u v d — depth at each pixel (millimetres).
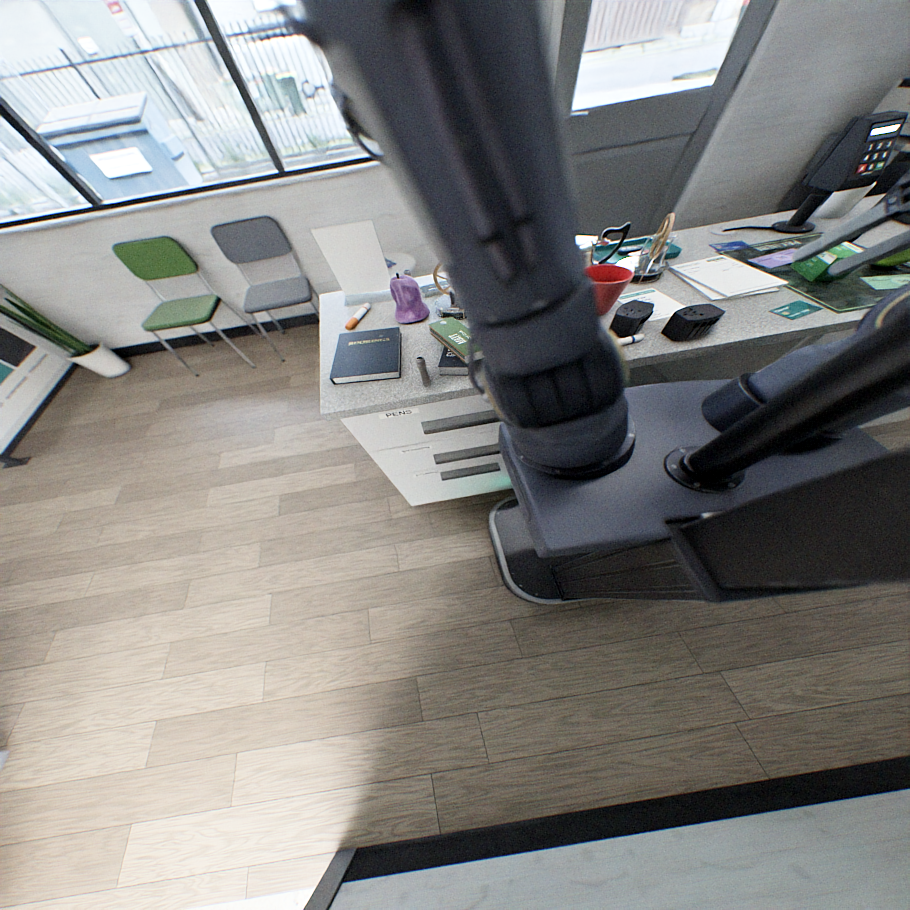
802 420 263
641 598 482
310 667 1127
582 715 972
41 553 1536
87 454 1923
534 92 134
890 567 193
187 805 949
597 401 275
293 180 1702
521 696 1015
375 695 1058
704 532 339
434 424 738
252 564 1383
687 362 1028
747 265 788
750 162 1985
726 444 333
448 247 186
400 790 918
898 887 555
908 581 188
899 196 309
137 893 856
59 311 2154
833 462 393
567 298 211
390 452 865
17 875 901
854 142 696
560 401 276
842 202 847
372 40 119
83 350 2264
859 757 860
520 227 166
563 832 801
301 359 2276
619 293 673
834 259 670
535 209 163
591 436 333
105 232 1797
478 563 1280
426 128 137
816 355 352
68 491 1759
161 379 2319
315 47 133
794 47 1554
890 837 647
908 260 686
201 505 1603
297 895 824
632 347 652
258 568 1369
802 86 1692
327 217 1899
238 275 2123
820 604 1074
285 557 1386
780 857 644
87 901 857
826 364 237
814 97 1742
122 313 2235
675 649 1044
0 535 1629
